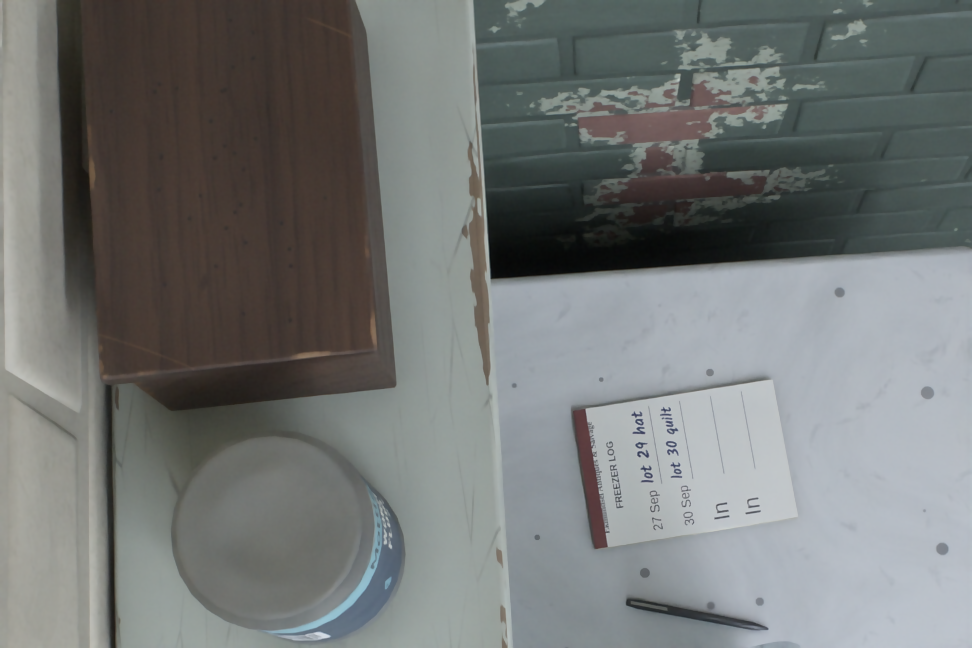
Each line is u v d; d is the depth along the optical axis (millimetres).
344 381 546
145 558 553
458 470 559
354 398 564
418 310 570
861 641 1248
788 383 1286
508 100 1243
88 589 541
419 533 555
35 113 516
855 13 1139
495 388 574
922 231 1663
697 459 1267
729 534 1263
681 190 1477
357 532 475
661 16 1118
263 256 501
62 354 524
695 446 1269
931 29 1169
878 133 1373
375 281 506
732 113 1303
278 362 496
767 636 1248
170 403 550
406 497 557
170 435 561
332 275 500
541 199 1472
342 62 513
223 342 496
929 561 1259
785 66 1221
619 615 1251
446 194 578
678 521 1258
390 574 528
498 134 1308
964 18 1154
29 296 497
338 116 510
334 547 475
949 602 1253
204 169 507
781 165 1436
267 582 474
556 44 1150
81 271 558
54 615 502
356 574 478
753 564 1259
